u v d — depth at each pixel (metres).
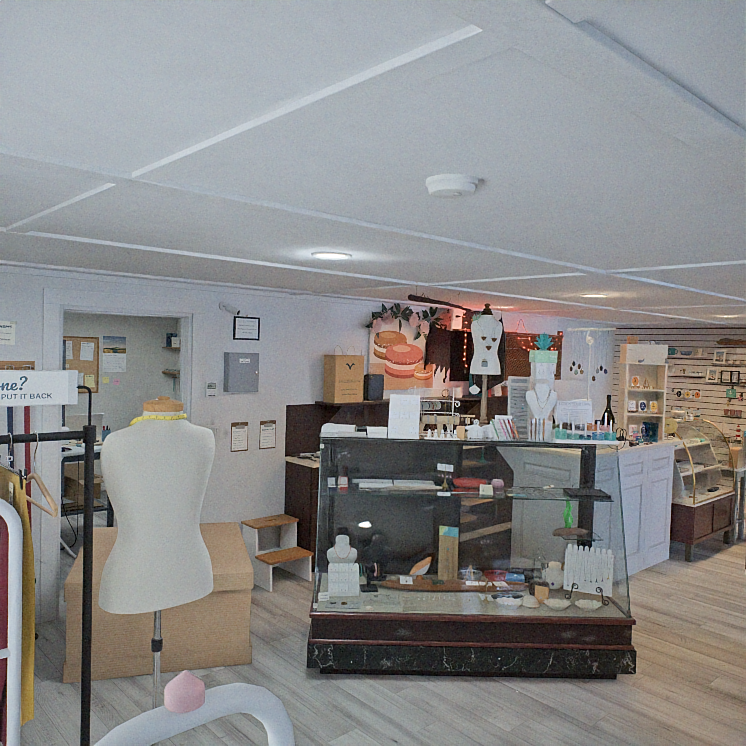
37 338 4.125
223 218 2.269
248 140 1.353
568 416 3.993
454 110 1.189
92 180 1.789
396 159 1.504
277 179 1.717
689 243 2.487
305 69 1.033
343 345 5.802
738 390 7.893
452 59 0.950
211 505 5.004
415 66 0.977
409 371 6.332
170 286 4.675
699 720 3.307
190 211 2.167
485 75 1.035
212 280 4.478
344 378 5.553
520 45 0.894
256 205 1.963
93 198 1.950
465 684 3.590
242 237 2.656
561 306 5.905
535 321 7.311
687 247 2.577
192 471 2.298
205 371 4.914
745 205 1.852
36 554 4.184
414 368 6.377
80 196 1.971
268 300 5.255
